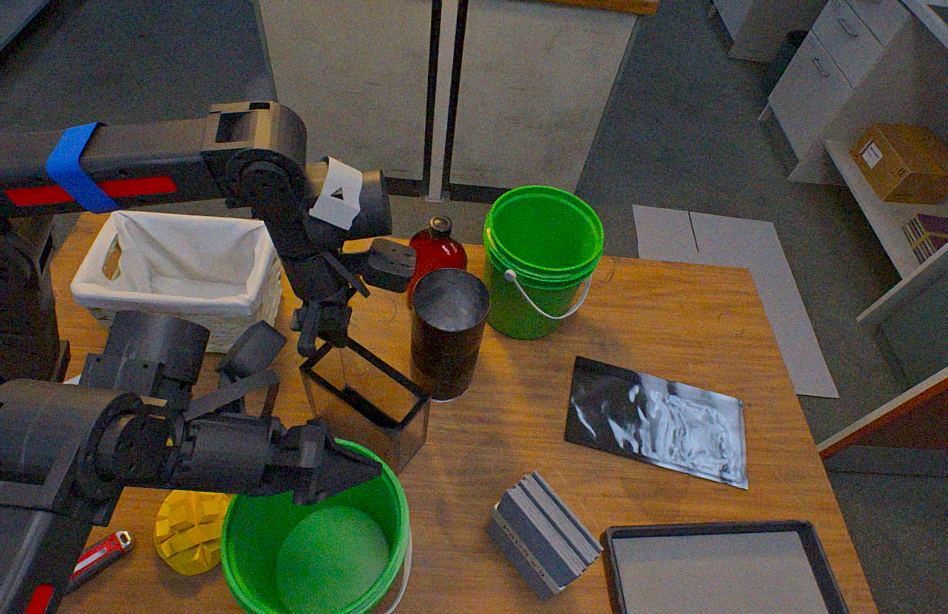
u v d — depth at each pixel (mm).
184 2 2979
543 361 896
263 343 424
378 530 709
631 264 1048
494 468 780
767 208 2546
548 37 1746
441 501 744
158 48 2705
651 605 693
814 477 833
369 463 450
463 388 824
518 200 851
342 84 1882
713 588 714
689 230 2382
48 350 596
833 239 2473
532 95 1914
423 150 2107
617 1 1637
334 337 619
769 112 2929
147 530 680
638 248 2282
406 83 1878
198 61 2682
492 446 799
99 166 409
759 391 912
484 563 705
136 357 361
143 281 822
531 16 1693
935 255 1881
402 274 533
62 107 2371
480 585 690
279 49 1782
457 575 693
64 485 271
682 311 994
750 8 3114
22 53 2555
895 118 2400
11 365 591
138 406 324
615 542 733
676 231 2368
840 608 697
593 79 1864
